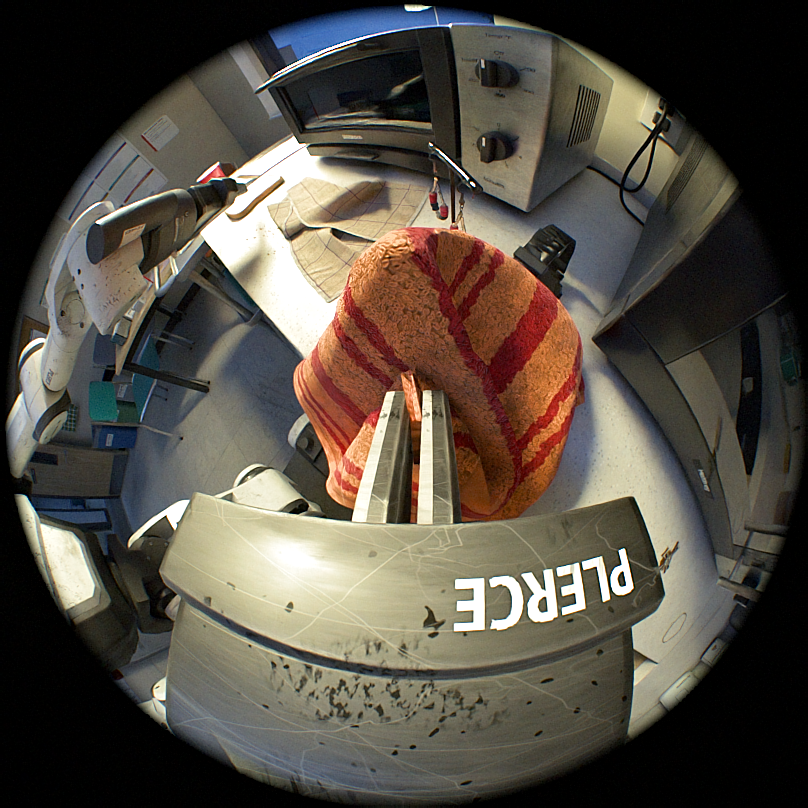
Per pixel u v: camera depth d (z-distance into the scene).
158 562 0.206
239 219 0.282
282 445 1.183
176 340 1.500
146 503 1.353
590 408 0.169
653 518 0.140
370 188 0.213
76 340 0.067
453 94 0.081
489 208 0.210
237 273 0.249
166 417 1.393
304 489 0.957
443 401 0.085
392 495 0.054
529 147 0.105
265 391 1.244
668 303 0.074
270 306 0.227
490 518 0.153
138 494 1.395
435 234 0.082
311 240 0.228
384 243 0.067
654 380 0.121
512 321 0.121
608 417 0.165
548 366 0.125
